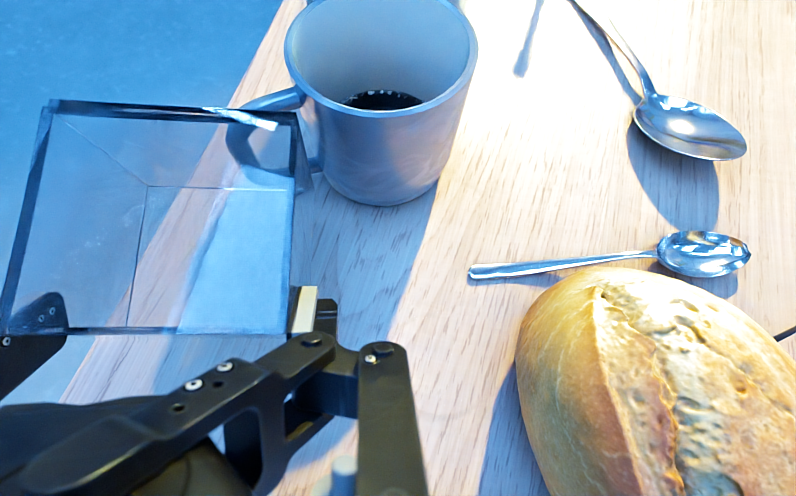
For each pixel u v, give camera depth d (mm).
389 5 228
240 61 1287
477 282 259
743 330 174
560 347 185
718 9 341
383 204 272
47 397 937
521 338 216
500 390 236
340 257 266
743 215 276
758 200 280
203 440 96
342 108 190
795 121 302
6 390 143
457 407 233
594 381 170
